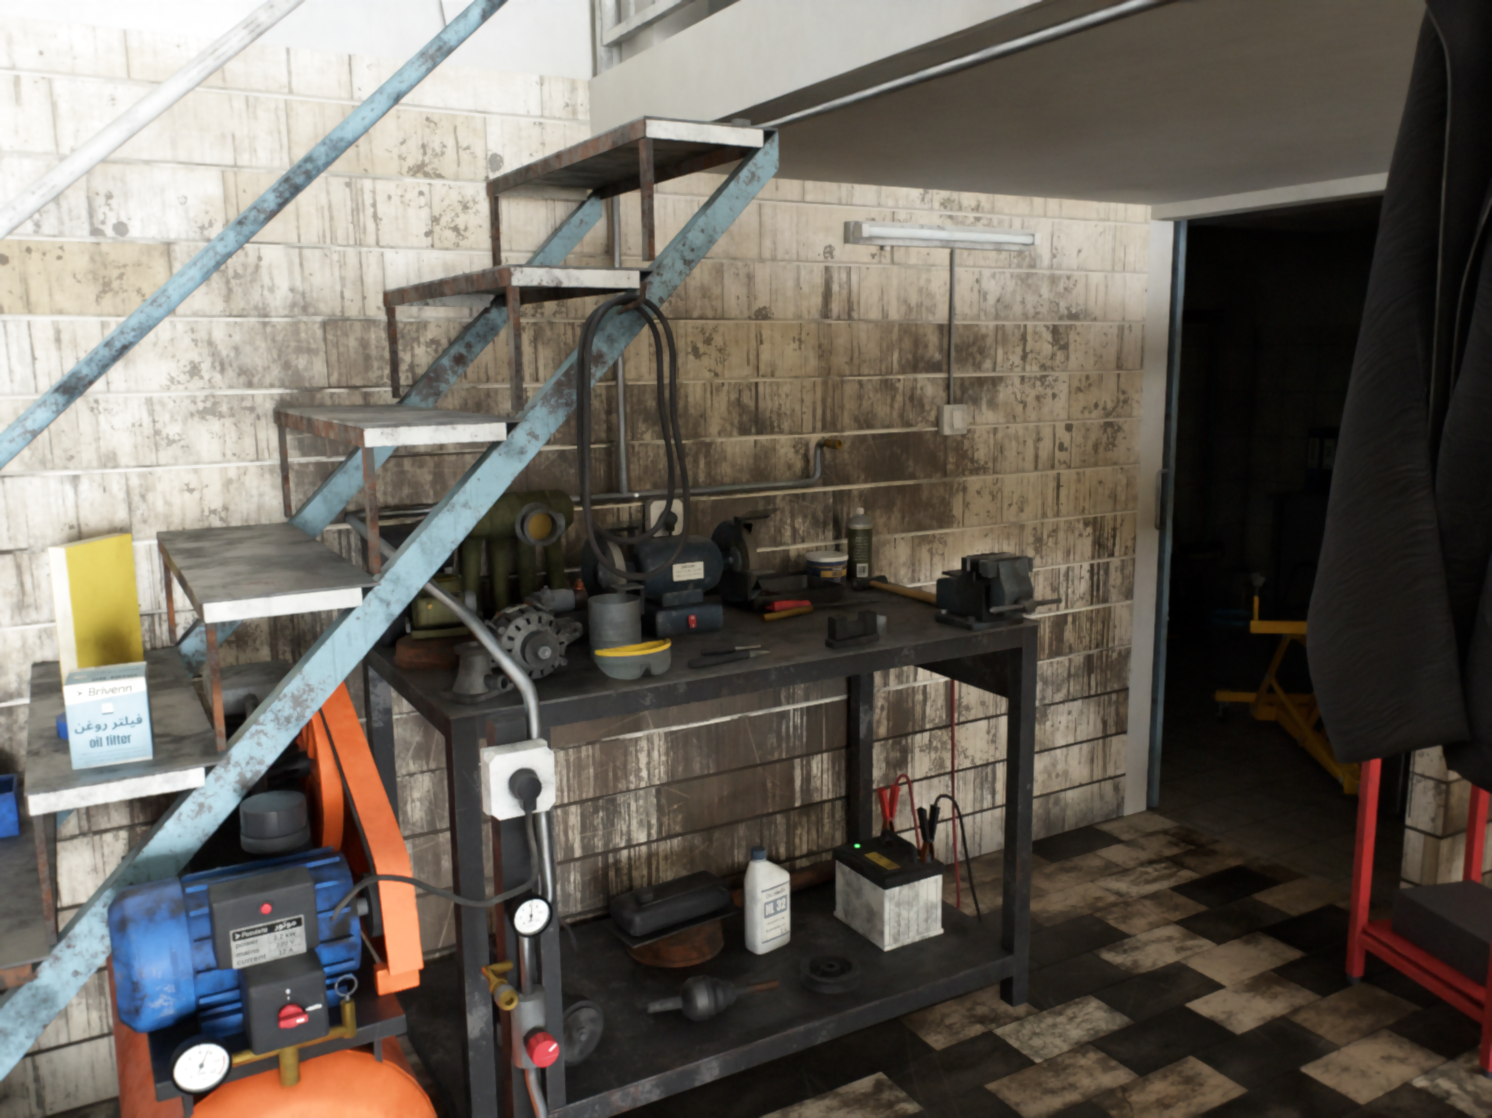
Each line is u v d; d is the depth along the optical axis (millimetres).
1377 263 1001
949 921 2874
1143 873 3427
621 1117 2355
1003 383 3343
